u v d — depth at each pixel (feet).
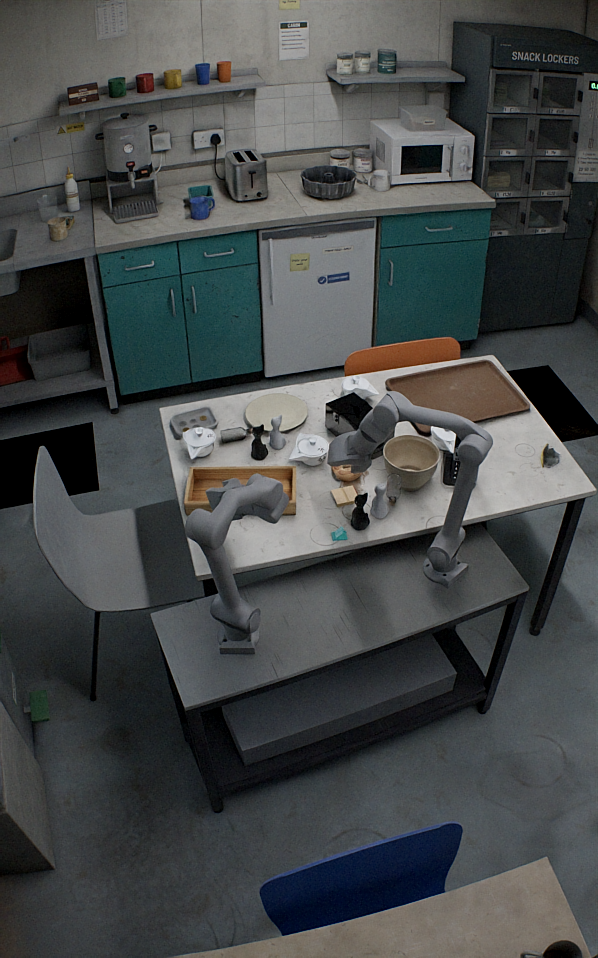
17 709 7.599
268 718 7.493
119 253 10.644
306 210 11.120
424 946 4.345
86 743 8.106
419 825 7.400
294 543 7.043
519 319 13.996
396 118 12.319
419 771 7.879
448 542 6.712
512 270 13.230
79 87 10.239
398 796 7.664
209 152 11.944
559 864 6.945
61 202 11.702
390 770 7.900
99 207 11.508
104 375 11.910
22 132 10.777
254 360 12.493
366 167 12.222
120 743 8.127
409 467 7.729
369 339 12.888
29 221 11.286
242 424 8.291
